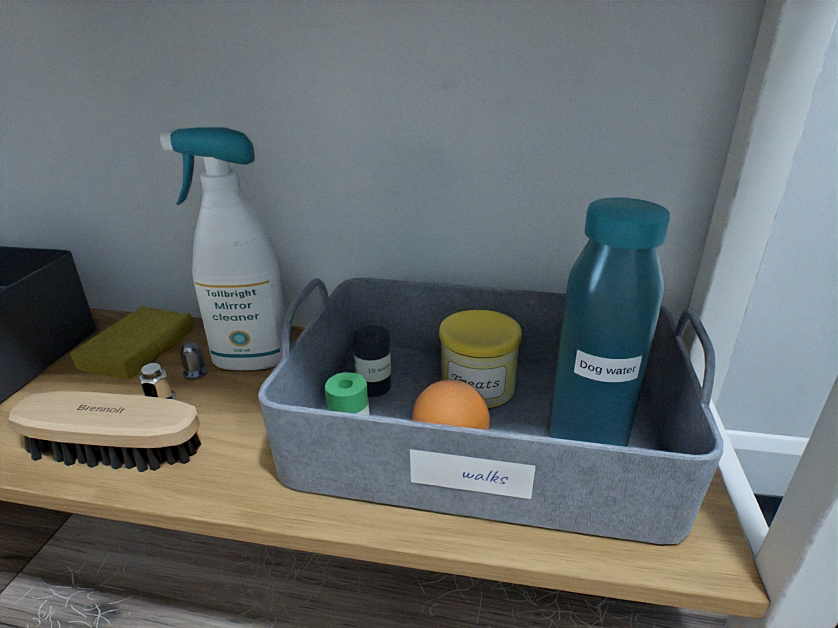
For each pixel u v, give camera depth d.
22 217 0.678
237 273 0.518
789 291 0.553
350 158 0.568
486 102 0.518
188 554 0.611
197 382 0.556
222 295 0.528
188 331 0.639
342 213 0.599
